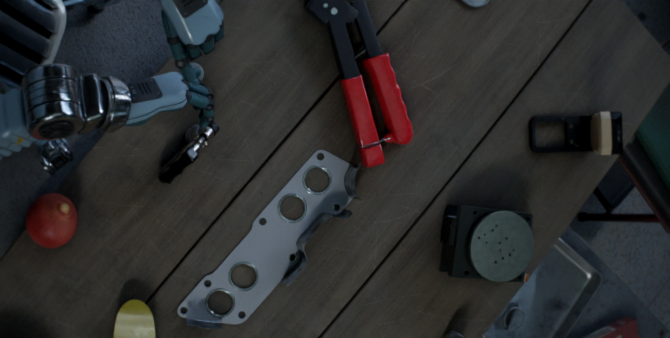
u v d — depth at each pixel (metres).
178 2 0.818
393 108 1.106
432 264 1.158
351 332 1.135
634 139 1.623
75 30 1.792
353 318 1.135
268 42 1.093
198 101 0.948
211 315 1.086
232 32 1.081
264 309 1.106
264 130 1.096
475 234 1.099
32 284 1.033
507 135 1.177
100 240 1.052
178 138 1.071
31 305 1.033
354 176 1.092
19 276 1.029
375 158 1.104
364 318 1.138
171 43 0.856
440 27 1.147
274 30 1.094
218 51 1.078
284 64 1.099
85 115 0.858
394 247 1.149
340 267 1.127
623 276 2.141
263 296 1.102
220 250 1.089
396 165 1.140
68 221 0.979
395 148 1.139
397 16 1.132
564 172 1.201
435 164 1.153
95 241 1.051
